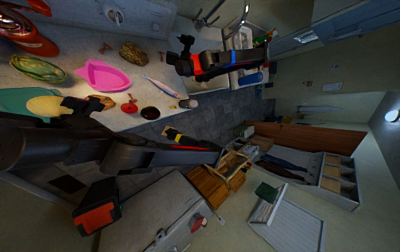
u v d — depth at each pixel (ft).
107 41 1.337
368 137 7.930
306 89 8.460
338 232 3.655
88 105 0.678
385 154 6.028
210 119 7.044
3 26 0.726
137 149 0.485
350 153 5.951
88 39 1.236
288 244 3.585
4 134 0.354
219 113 7.506
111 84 1.437
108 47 1.303
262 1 2.011
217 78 3.441
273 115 14.278
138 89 1.665
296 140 7.694
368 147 7.011
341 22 1.771
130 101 1.588
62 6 0.968
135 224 3.592
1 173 2.542
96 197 3.091
